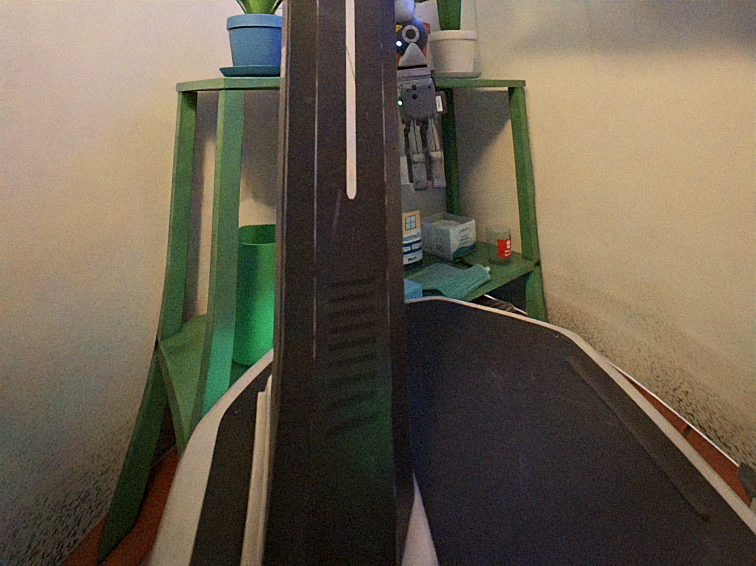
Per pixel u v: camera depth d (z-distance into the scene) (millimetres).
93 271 746
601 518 393
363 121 381
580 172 1034
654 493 419
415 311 608
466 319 585
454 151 1278
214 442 428
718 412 859
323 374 331
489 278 917
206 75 923
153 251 802
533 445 421
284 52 436
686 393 882
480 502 381
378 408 337
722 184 832
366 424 333
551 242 1069
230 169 625
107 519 726
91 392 739
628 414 469
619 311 944
